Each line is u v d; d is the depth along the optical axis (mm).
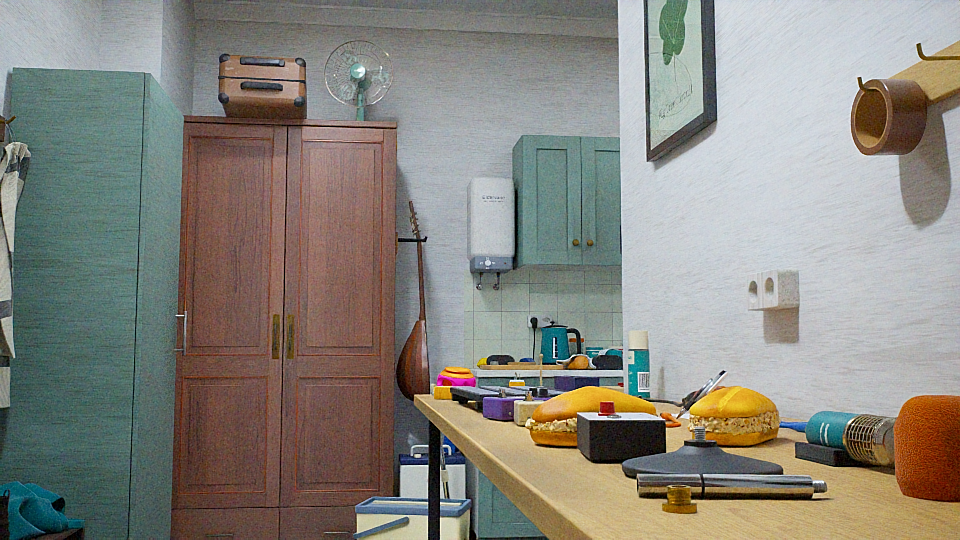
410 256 4738
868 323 1319
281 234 4080
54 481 2830
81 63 3682
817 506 622
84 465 2845
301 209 4103
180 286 4005
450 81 4852
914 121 1153
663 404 1947
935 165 1167
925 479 650
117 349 2890
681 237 2108
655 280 2294
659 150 2207
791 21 1571
